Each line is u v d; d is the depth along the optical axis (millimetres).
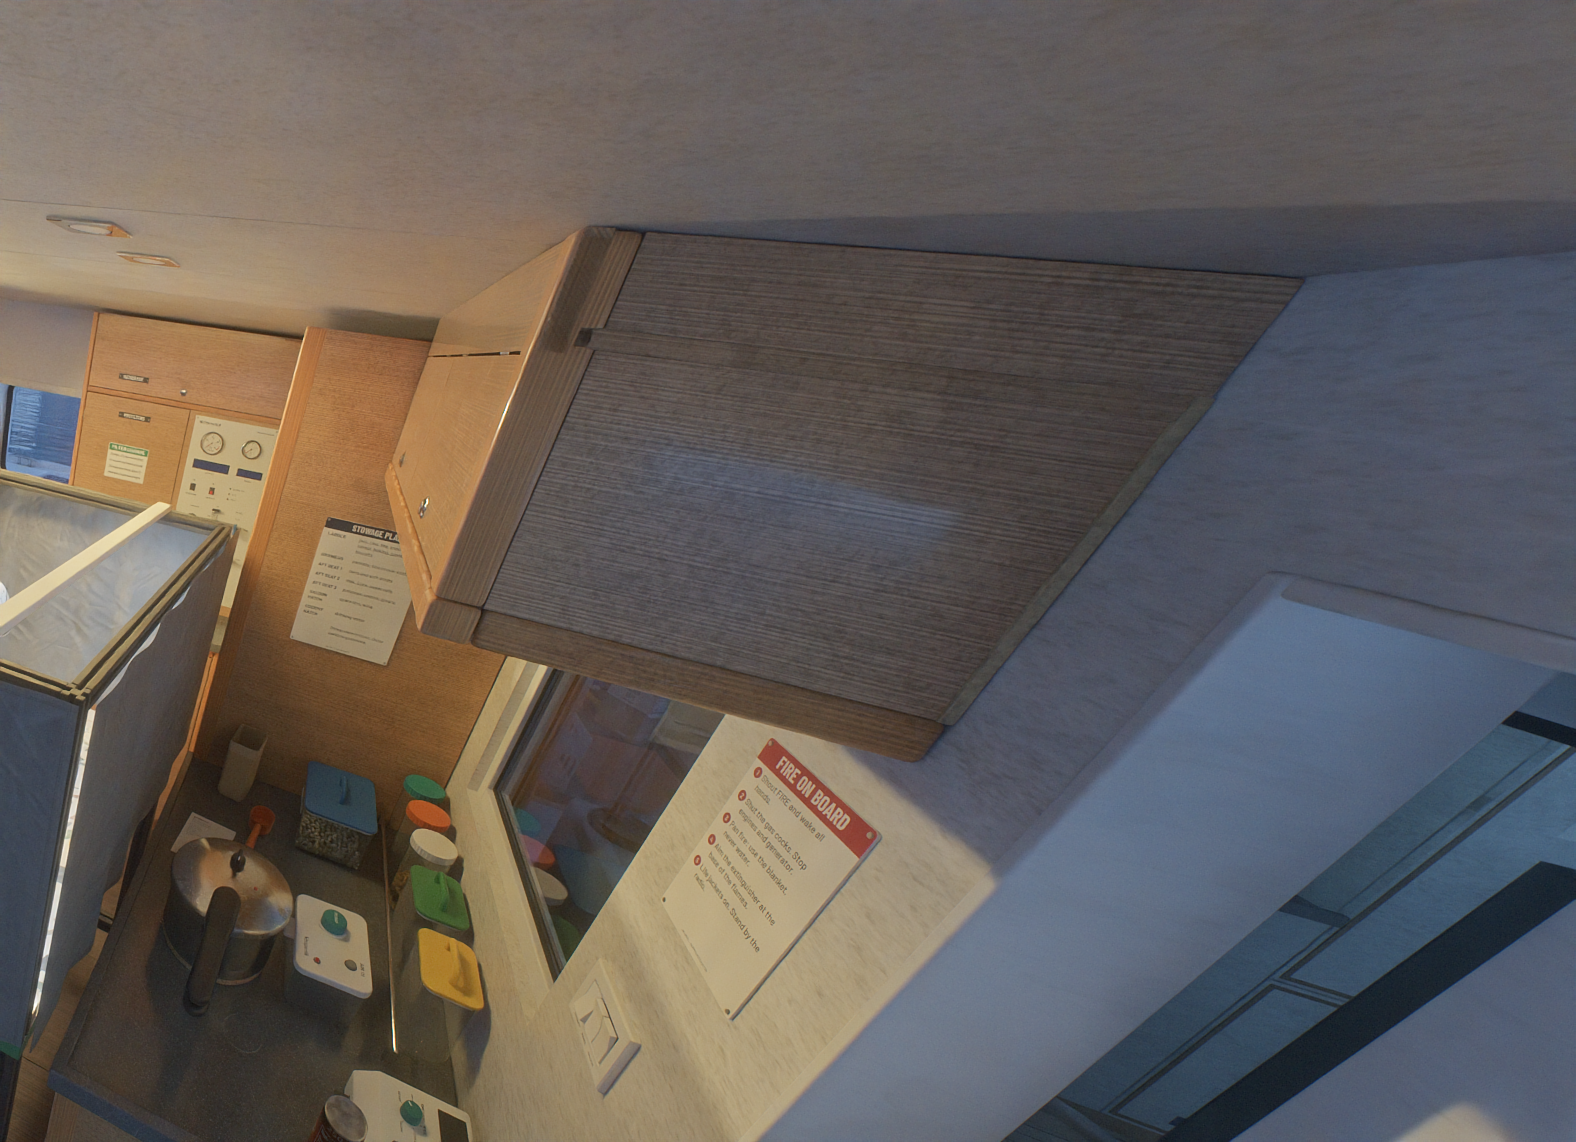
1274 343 357
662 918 688
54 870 868
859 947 480
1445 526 286
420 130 327
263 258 842
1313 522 324
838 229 387
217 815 1535
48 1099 1775
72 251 1071
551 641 544
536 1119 798
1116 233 329
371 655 1469
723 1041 570
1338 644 322
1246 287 359
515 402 505
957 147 261
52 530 1793
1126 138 235
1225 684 341
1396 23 161
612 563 513
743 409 456
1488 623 266
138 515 1480
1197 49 181
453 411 771
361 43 247
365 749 1543
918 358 416
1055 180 278
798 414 446
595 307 469
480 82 265
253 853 1224
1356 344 327
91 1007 1065
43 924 901
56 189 604
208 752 1715
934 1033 438
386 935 1204
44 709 768
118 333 2472
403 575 1391
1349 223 278
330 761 1587
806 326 431
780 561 472
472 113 296
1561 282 276
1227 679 340
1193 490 372
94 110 368
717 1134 549
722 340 450
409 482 967
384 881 1324
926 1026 439
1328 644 323
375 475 1356
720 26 203
